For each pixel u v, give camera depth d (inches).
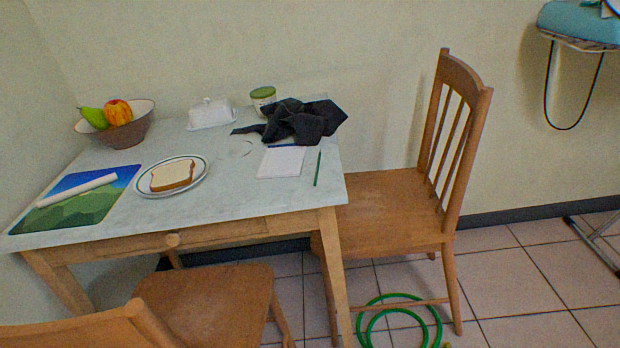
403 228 41.97
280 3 45.14
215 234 34.05
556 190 61.14
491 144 56.26
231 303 37.21
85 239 32.19
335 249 35.12
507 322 49.67
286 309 57.10
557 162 58.22
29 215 35.81
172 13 45.54
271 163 35.96
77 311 39.26
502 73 50.37
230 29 46.65
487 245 61.02
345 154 56.72
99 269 50.52
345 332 42.36
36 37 45.61
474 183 60.09
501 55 49.06
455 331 48.90
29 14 45.09
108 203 35.23
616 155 57.73
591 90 50.79
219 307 37.05
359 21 46.42
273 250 66.48
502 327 49.21
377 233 41.99
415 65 49.54
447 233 39.95
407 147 56.26
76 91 50.62
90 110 44.23
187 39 47.21
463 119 53.93
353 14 45.97
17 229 34.09
